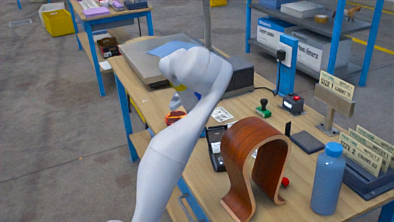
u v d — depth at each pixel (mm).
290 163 1075
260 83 1573
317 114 1316
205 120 703
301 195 954
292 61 1347
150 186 672
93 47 2907
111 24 2941
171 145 679
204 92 712
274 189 882
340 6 2501
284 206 922
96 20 2823
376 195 930
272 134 782
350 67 3035
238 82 1456
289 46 1328
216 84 696
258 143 761
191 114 717
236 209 900
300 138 1164
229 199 930
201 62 680
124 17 2913
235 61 1497
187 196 1119
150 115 1373
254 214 903
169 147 678
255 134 787
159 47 1807
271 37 3502
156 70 1554
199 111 708
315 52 2956
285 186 988
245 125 821
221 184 1008
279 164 860
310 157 1095
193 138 695
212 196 968
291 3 3268
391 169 956
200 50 692
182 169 702
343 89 1103
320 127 1232
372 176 935
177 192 1708
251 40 3784
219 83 696
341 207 909
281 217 890
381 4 2672
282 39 1365
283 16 3137
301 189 974
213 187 999
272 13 3270
